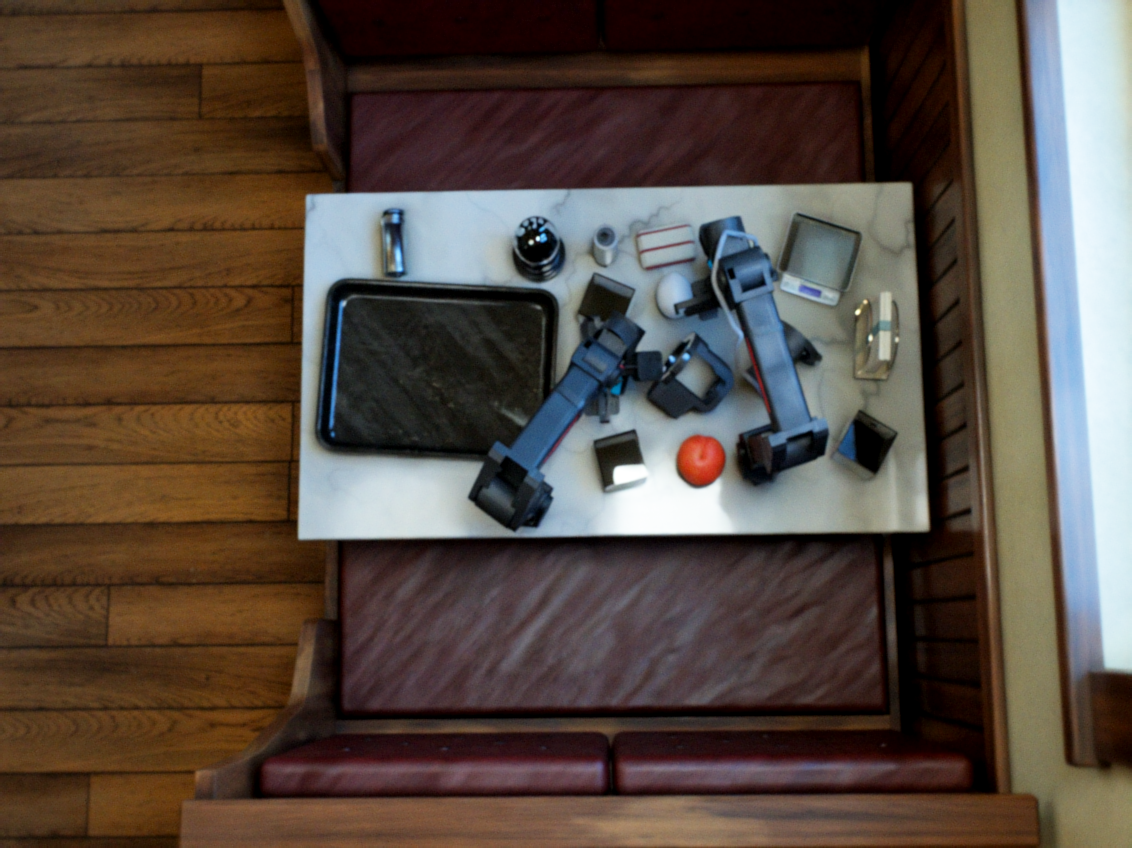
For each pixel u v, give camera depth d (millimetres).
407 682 2502
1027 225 1776
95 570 3030
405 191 2652
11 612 3021
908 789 1884
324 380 2287
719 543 2524
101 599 3020
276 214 3149
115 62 3221
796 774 1888
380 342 2320
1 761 2970
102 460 3070
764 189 2345
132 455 3069
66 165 3184
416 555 2538
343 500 2282
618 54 2720
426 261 2343
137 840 2934
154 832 2936
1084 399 1568
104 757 2965
